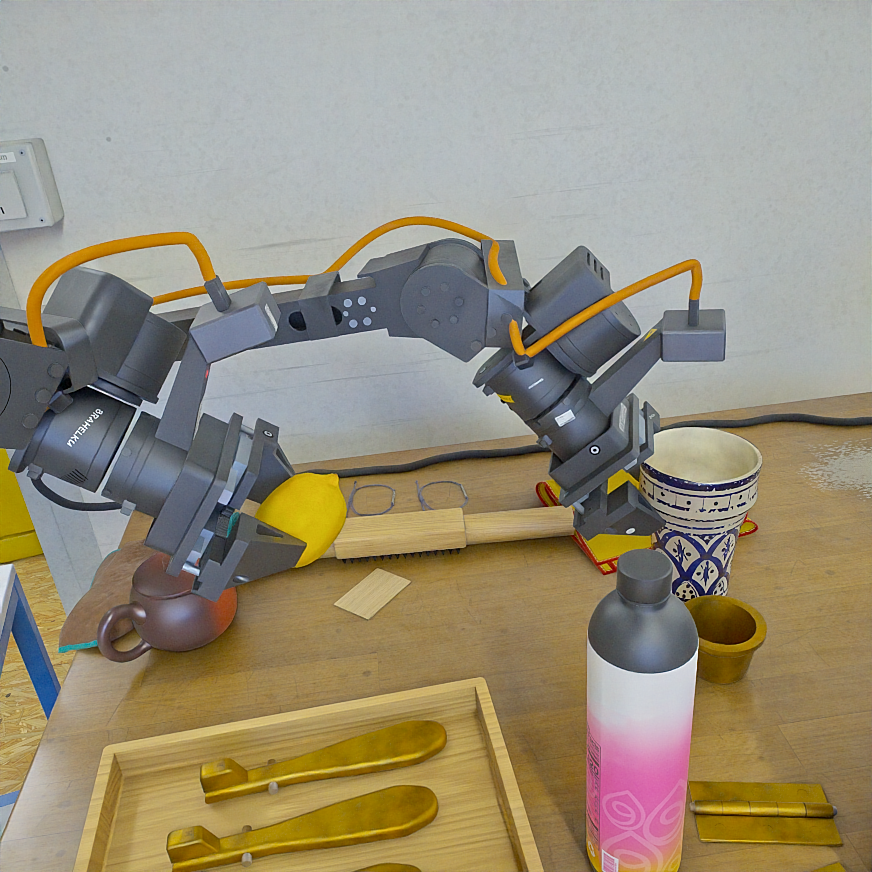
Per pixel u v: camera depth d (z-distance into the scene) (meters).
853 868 0.467
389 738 0.554
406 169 0.914
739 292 1.025
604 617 0.398
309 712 0.565
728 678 0.592
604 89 0.900
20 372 0.431
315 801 0.527
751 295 1.029
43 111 0.848
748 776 0.527
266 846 0.490
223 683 0.640
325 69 0.860
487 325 0.581
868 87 0.931
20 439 0.440
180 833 0.484
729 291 1.023
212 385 1.001
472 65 0.874
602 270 0.596
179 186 0.895
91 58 0.831
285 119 0.877
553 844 0.496
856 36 0.905
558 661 0.631
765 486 0.825
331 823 0.499
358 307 0.610
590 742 0.433
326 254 0.946
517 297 0.573
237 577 0.496
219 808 0.528
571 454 0.623
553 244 0.971
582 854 0.488
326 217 0.928
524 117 0.904
